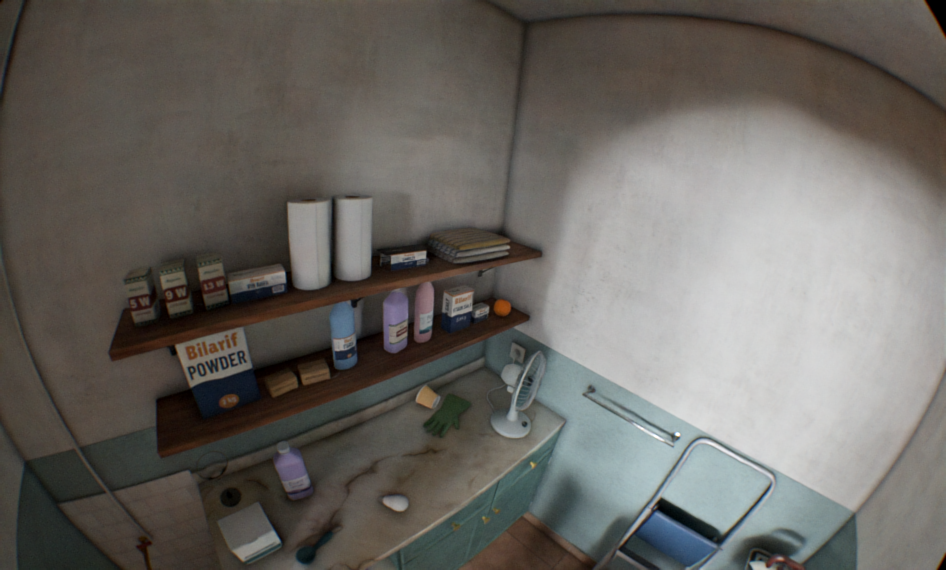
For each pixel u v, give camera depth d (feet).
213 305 2.100
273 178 2.527
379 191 3.339
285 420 3.438
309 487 3.007
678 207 3.013
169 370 2.293
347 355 3.209
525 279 4.822
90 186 1.325
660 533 3.333
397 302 3.432
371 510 3.051
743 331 2.679
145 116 1.497
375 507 3.096
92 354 1.635
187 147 1.876
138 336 1.583
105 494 1.716
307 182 2.768
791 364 2.260
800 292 2.126
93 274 1.541
